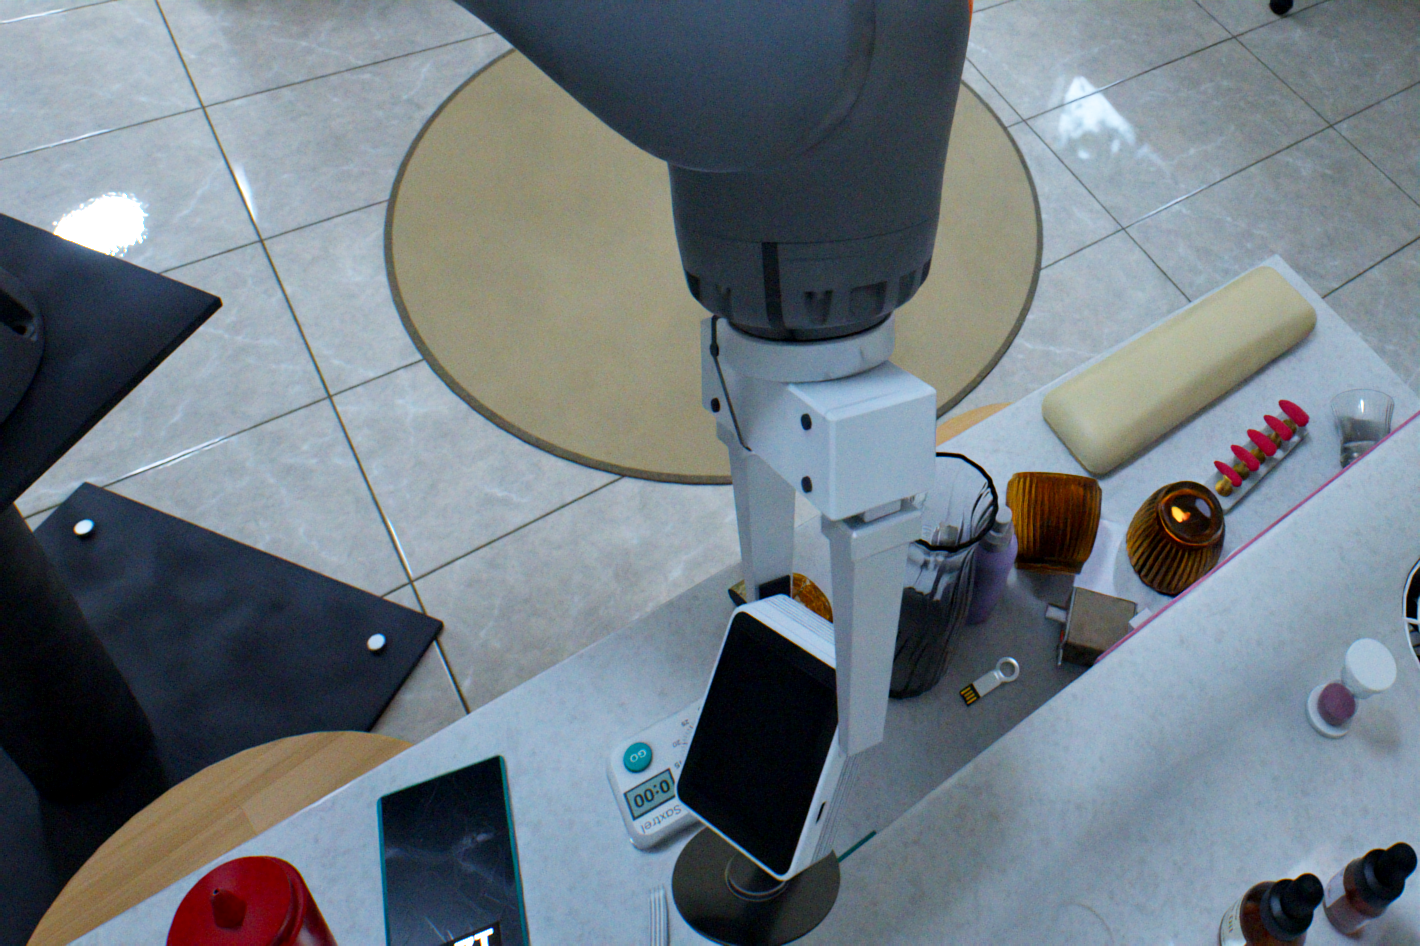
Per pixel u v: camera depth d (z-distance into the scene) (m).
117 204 1.811
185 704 1.378
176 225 1.810
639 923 0.746
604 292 1.899
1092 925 0.611
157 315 0.985
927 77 0.449
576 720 0.816
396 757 0.777
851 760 0.511
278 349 1.712
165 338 0.973
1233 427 1.114
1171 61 2.661
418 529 1.585
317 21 2.157
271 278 1.786
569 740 0.806
